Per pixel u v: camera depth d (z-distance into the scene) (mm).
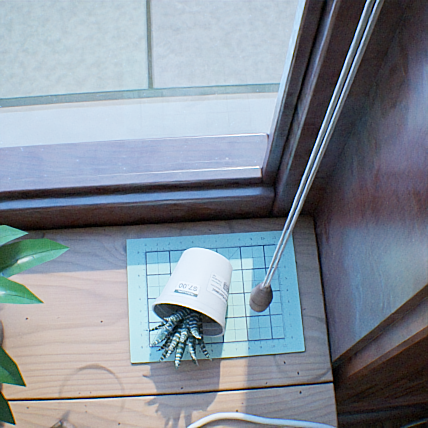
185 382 684
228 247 735
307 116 547
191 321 649
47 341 694
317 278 728
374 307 534
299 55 494
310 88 509
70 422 665
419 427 1237
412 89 420
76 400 674
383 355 554
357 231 576
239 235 740
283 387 687
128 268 722
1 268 568
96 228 740
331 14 426
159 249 731
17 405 669
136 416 670
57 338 696
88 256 729
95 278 720
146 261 726
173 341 640
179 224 745
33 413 667
